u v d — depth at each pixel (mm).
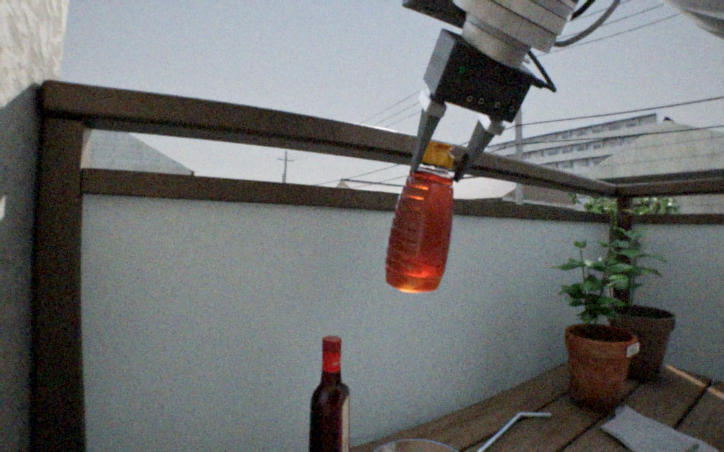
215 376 403
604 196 922
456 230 608
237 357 418
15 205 263
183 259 389
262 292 437
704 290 731
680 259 782
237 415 415
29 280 292
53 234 304
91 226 337
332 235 488
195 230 397
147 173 361
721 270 704
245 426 419
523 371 717
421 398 567
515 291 696
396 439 474
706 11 134
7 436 257
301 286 464
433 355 580
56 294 304
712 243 722
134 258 360
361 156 525
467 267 622
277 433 441
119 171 345
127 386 350
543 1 219
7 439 257
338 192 482
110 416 338
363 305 512
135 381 355
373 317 520
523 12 226
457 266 609
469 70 281
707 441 414
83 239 332
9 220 254
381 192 518
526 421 505
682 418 477
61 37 334
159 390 368
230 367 413
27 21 263
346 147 471
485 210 633
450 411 603
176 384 379
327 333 482
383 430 528
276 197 438
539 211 727
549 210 749
